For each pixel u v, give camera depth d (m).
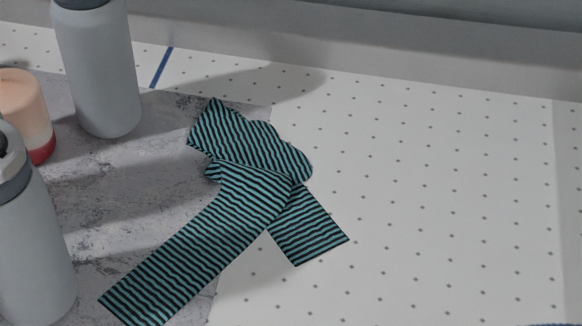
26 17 0.910
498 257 0.668
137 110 0.765
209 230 0.691
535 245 0.676
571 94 0.796
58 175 0.746
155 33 0.876
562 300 0.637
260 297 0.644
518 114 0.792
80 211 0.713
